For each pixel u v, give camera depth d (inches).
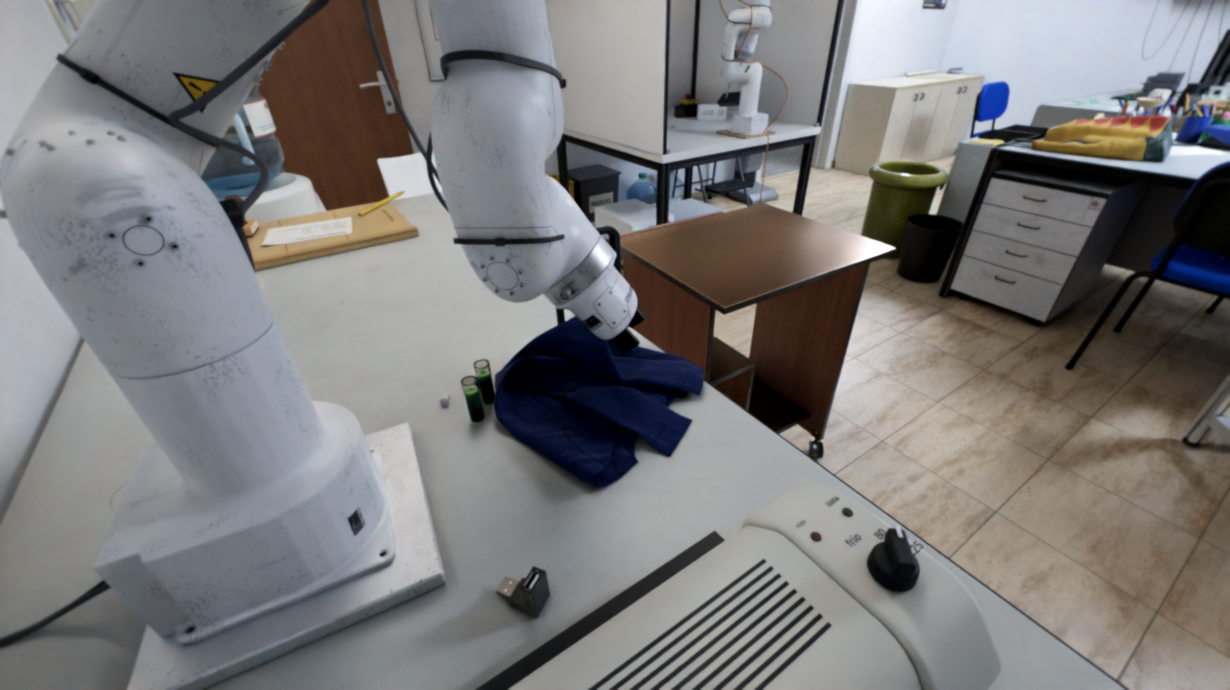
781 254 48.06
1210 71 115.09
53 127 10.30
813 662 9.01
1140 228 89.82
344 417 14.86
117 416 20.54
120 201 8.68
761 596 10.06
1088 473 62.26
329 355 24.07
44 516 16.34
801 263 46.21
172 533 11.54
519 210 13.86
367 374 22.68
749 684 8.73
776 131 92.03
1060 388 76.44
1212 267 68.61
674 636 9.44
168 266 9.38
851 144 181.60
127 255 8.92
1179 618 47.22
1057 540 54.45
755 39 87.45
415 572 13.79
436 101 12.98
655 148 77.96
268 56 13.83
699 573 10.86
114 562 10.99
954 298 101.34
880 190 113.54
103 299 9.09
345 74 87.70
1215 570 51.19
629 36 74.75
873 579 10.28
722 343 60.25
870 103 171.43
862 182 173.63
